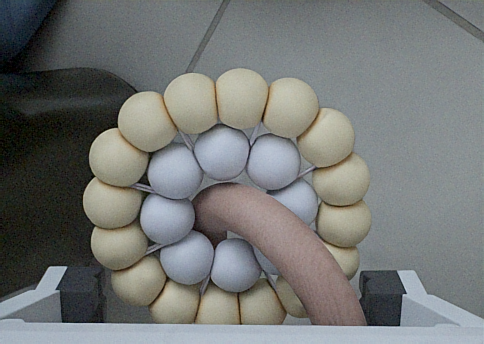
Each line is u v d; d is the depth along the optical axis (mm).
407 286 191
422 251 263
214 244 211
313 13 267
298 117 181
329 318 174
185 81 180
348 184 188
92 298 188
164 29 300
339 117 186
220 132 185
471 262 255
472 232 253
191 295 202
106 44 316
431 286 264
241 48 284
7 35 314
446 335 150
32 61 339
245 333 149
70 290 187
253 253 201
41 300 181
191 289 203
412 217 263
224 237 213
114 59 315
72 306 188
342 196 189
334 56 266
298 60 273
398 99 257
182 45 297
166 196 190
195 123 181
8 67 347
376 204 269
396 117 259
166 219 190
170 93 181
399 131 259
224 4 284
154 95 183
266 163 185
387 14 254
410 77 254
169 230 191
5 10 312
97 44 318
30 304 178
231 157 184
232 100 179
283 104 180
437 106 251
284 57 276
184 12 294
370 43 258
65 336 147
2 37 314
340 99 268
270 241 177
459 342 147
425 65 250
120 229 193
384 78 258
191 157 188
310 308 176
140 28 305
